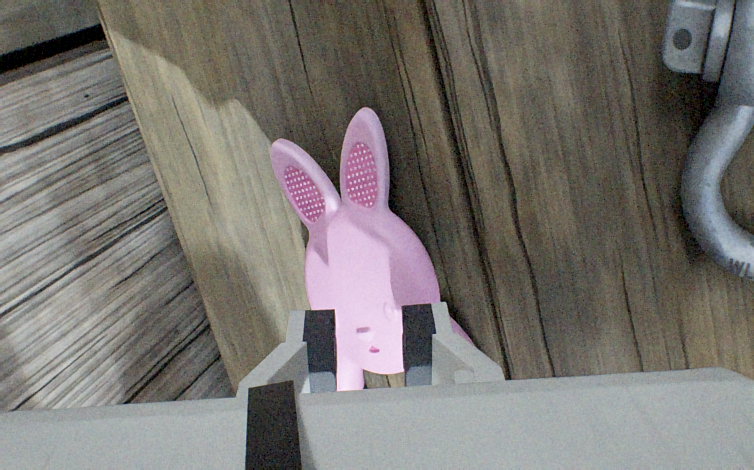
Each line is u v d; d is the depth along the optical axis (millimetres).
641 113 173
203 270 286
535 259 204
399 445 137
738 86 141
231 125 246
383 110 212
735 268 167
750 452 133
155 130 268
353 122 203
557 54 178
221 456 135
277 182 245
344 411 145
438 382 188
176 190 276
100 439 139
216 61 238
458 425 141
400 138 212
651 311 192
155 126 268
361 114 201
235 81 237
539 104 186
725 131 153
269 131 238
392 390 152
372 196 211
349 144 207
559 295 205
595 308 201
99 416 145
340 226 217
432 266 215
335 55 213
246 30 227
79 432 141
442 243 219
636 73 170
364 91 212
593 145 182
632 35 167
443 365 183
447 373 182
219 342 299
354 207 215
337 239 218
